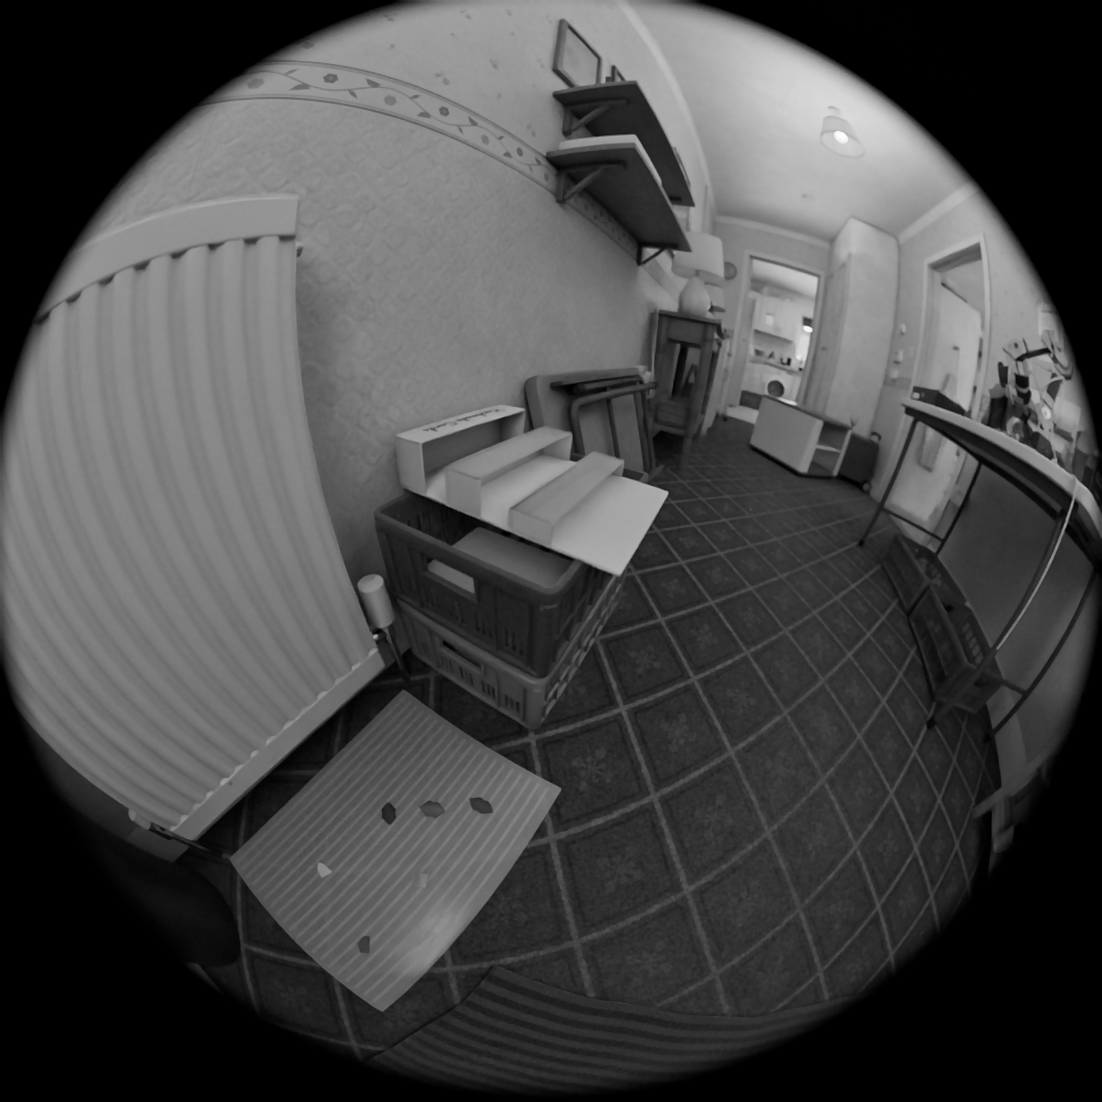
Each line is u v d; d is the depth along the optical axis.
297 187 0.151
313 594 0.317
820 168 0.712
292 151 0.107
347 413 0.373
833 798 0.350
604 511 0.463
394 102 0.133
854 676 0.584
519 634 0.396
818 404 2.333
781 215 1.682
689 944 0.197
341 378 0.343
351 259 0.269
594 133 0.431
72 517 0.062
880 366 1.655
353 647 0.390
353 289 0.296
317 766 0.396
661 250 0.908
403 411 0.455
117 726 0.090
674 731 0.523
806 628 0.736
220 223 0.083
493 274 0.479
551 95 0.273
